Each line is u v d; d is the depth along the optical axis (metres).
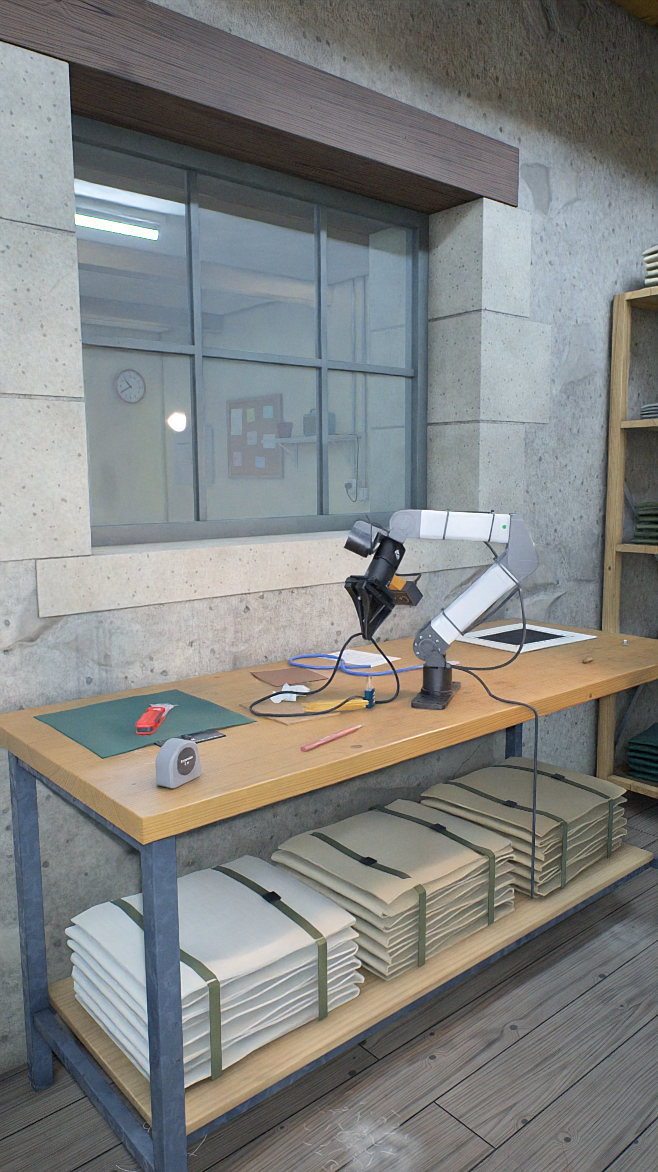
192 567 1.958
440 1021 1.939
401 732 1.528
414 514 1.696
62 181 1.676
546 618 2.914
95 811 1.362
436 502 2.748
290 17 1.991
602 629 3.113
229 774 1.320
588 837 2.244
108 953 1.585
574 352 2.868
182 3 1.809
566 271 2.794
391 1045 1.859
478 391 2.572
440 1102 1.689
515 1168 1.527
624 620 3.256
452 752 2.652
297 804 2.249
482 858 1.963
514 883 2.138
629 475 3.176
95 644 1.823
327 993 1.644
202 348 2.191
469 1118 1.647
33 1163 1.547
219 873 1.867
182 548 1.963
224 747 1.452
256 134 2.022
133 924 1.657
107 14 1.697
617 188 2.940
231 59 1.891
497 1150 1.568
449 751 2.642
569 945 2.246
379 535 1.740
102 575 1.813
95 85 1.761
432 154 2.328
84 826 1.848
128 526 2.085
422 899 1.797
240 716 1.633
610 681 1.921
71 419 1.736
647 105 3.011
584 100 2.767
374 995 1.719
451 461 2.682
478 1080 1.749
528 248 2.648
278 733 1.528
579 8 2.702
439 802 2.303
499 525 1.677
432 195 2.475
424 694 1.750
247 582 2.064
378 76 2.185
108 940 1.602
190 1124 1.385
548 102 2.647
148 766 1.360
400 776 2.504
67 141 1.675
